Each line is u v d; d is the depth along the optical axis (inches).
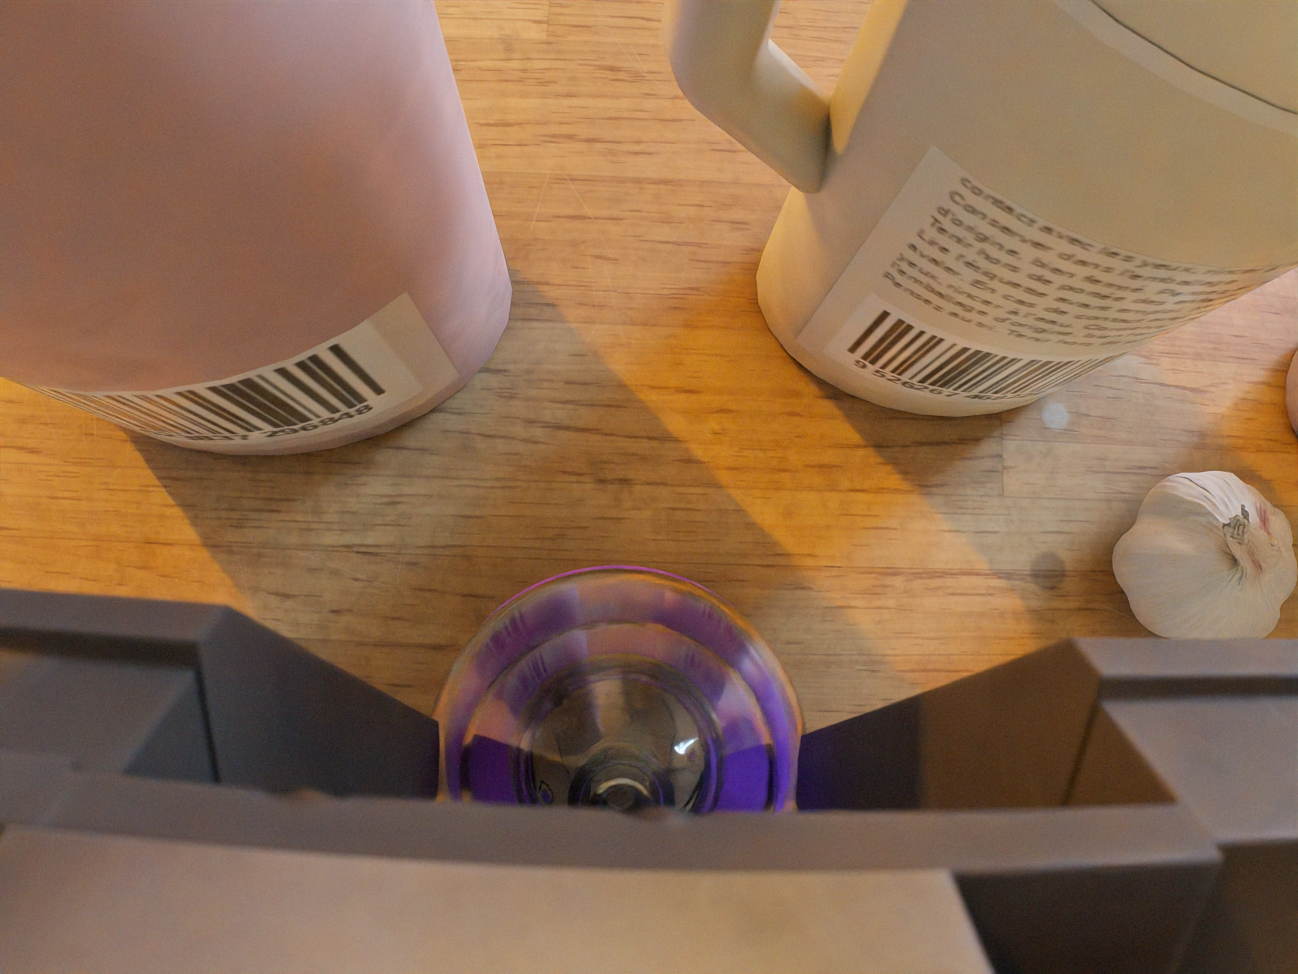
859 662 10.09
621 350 10.34
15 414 9.74
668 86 10.80
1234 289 6.10
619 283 10.44
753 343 10.46
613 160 10.62
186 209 4.39
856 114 6.13
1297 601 10.57
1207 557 8.95
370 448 10.00
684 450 10.25
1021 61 4.43
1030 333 7.22
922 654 10.15
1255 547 8.58
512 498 10.05
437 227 6.56
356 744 3.65
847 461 10.37
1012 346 7.58
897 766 3.86
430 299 7.40
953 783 3.23
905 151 5.81
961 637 10.21
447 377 9.23
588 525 10.07
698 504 10.19
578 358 10.29
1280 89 3.76
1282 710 2.30
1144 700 2.32
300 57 3.99
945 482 10.42
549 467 10.12
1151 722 2.23
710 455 10.26
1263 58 3.66
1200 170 4.47
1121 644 2.45
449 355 8.77
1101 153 4.67
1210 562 8.92
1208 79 3.85
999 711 2.89
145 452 9.81
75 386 6.44
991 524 10.40
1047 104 4.55
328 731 3.25
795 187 7.51
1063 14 4.00
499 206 10.45
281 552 9.79
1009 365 8.09
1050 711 2.55
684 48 5.70
